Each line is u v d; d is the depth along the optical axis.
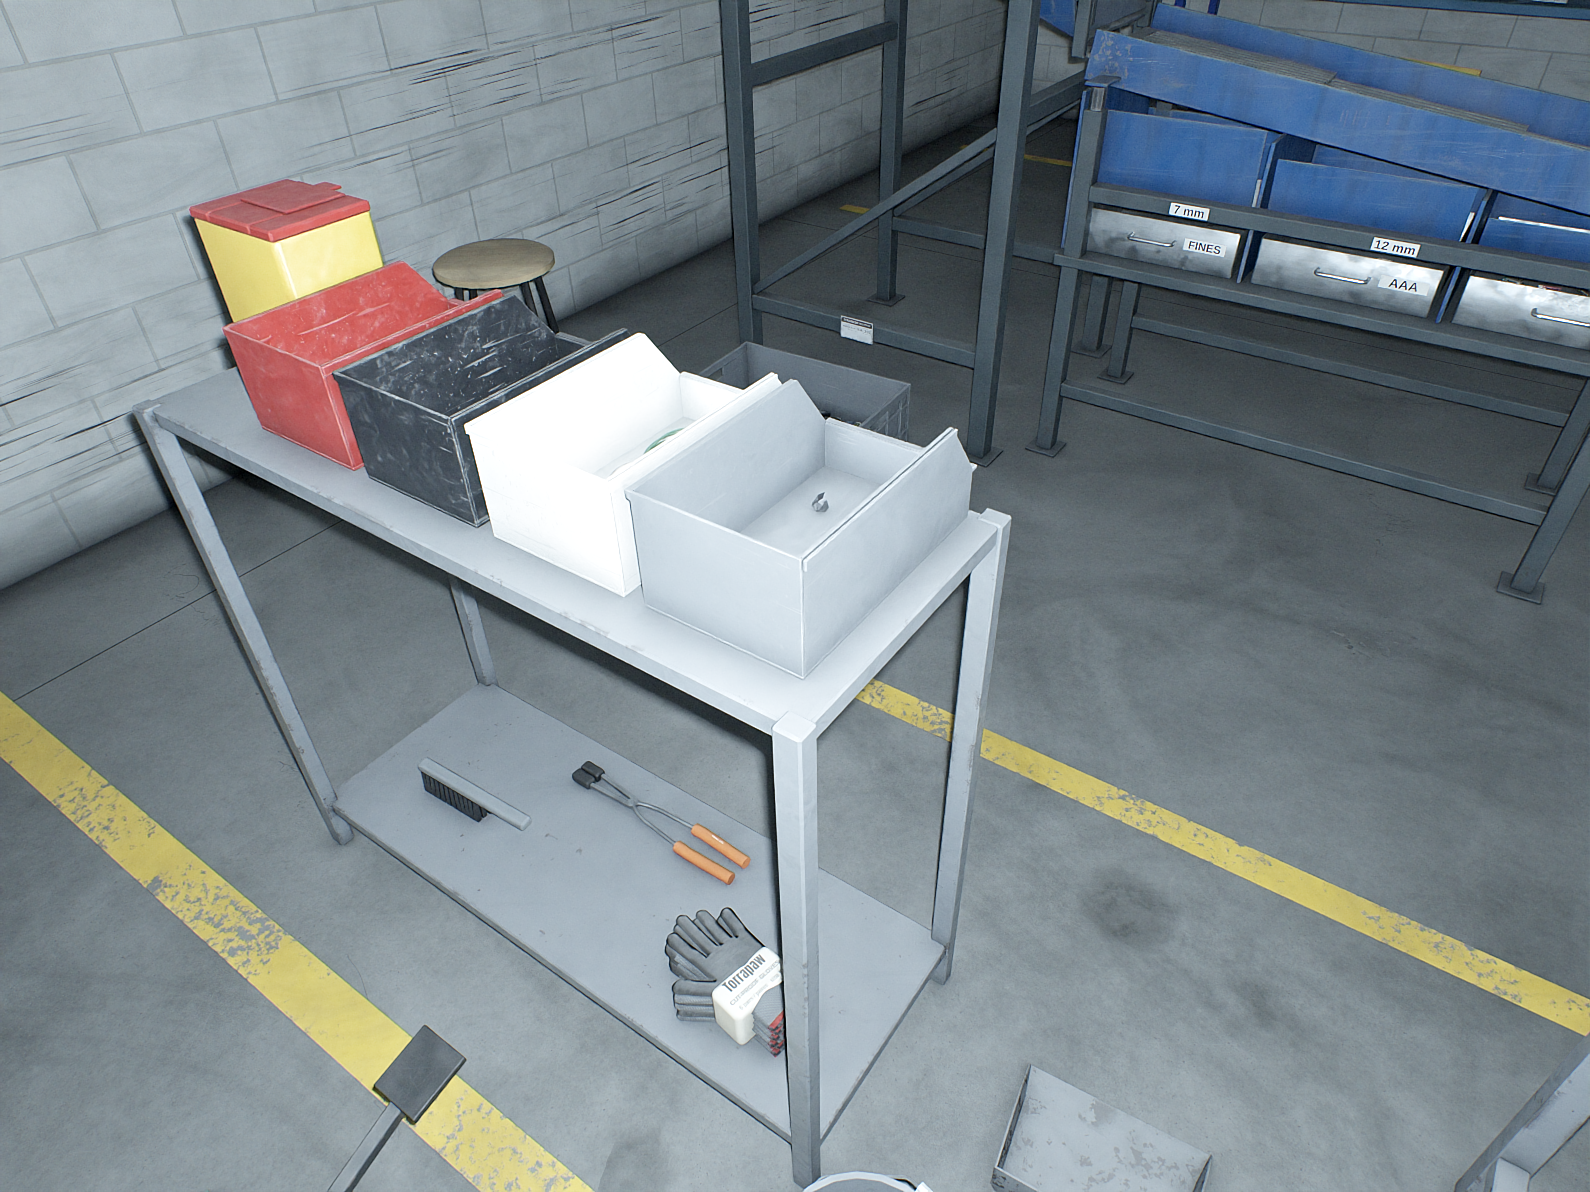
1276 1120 1.646
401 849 1.953
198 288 2.974
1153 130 2.665
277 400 1.375
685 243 4.643
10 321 2.623
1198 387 3.617
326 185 1.512
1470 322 2.489
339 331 1.492
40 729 2.391
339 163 3.191
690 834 1.968
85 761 2.310
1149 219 2.800
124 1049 1.776
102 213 2.709
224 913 1.987
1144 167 2.740
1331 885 1.990
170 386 3.004
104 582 2.837
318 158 3.132
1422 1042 1.742
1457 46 5.208
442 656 2.568
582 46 3.798
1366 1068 1.709
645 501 1.017
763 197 4.994
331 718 2.403
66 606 2.756
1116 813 2.138
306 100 3.043
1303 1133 1.629
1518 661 2.479
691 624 1.082
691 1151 1.626
